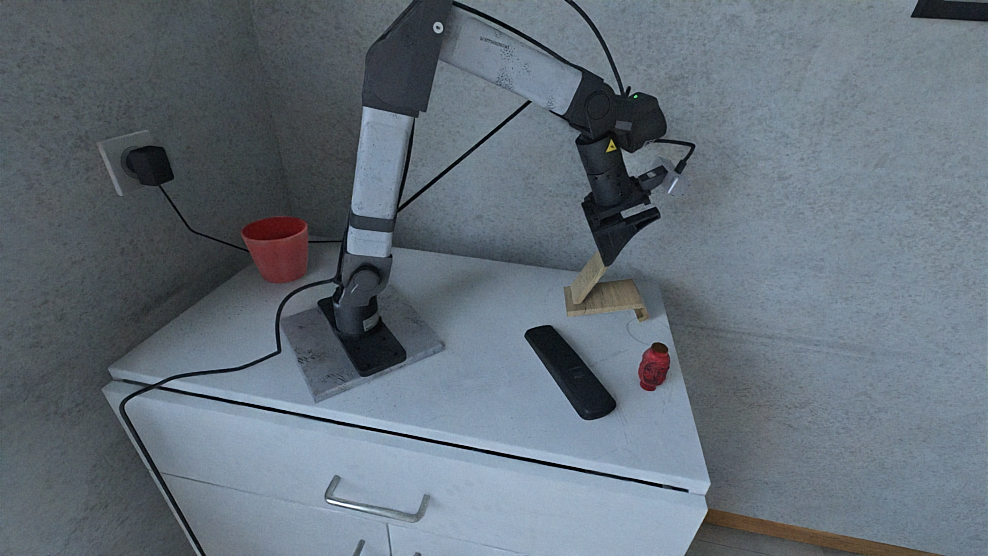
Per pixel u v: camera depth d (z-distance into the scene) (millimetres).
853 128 795
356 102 939
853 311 971
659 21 768
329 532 674
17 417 581
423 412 558
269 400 565
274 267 765
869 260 909
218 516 716
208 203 845
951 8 674
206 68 799
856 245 898
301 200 1089
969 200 819
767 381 1106
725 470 1291
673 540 526
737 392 1141
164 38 711
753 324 1033
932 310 937
